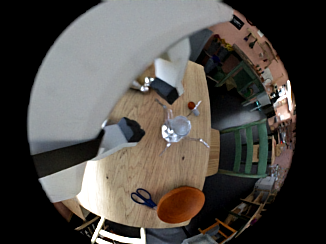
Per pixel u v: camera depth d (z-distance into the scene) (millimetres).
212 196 852
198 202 143
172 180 185
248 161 307
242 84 1081
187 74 283
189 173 196
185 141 216
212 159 524
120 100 211
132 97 219
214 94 1316
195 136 225
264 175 143
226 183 943
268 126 2297
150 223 132
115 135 53
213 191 877
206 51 1008
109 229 377
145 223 129
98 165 158
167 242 427
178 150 207
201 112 249
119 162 173
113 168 166
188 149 212
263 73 660
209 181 912
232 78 1252
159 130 211
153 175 181
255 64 668
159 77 52
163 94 50
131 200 151
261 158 217
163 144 204
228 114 1279
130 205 145
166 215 127
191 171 199
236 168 377
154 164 188
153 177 179
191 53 957
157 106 226
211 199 835
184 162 202
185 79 273
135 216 134
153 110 221
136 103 217
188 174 195
